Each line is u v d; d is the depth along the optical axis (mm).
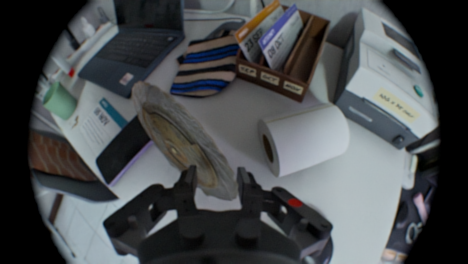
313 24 340
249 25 271
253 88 322
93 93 357
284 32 293
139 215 94
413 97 164
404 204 370
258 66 278
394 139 238
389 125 227
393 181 237
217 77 306
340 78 292
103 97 342
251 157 272
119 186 263
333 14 319
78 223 909
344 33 349
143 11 356
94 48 458
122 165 264
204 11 460
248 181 145
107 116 319
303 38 295
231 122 297
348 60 262
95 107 333
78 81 391
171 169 271
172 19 353
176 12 333
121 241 73
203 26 419
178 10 327
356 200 234
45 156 308
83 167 470
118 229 75
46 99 271
